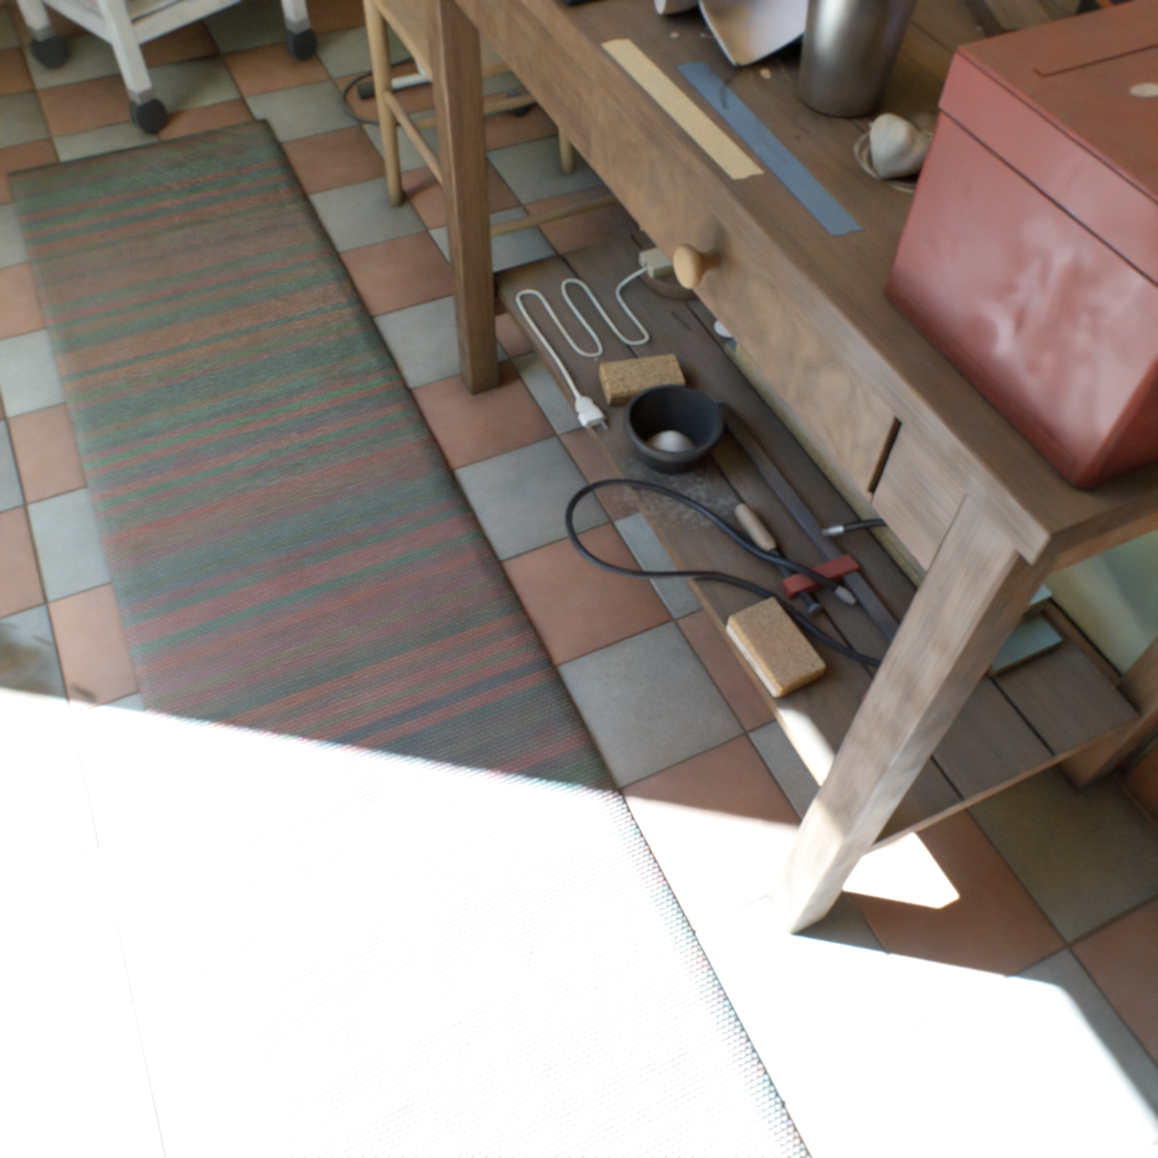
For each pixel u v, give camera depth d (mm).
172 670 1408
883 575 1289
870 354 647
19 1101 1104
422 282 1912
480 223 1487
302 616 1465
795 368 775
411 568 1519
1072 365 546
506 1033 1147
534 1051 1137
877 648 1225
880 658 1217
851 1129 1106
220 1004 1158
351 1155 1075
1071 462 569
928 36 872
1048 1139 1105
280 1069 1121
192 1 2084
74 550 1532
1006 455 591
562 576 1525
